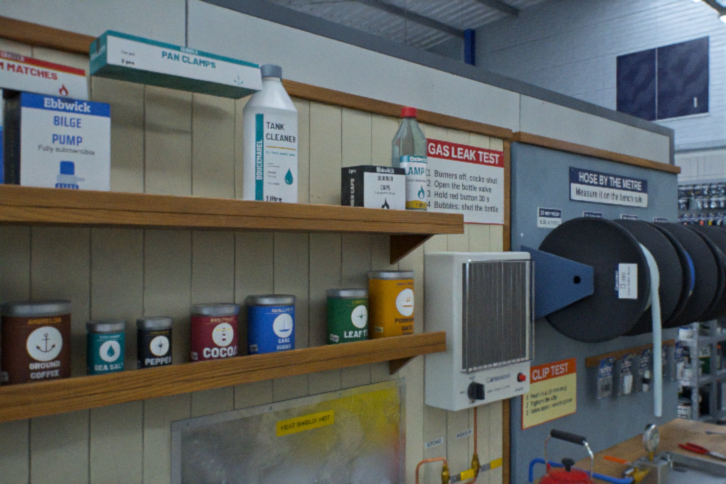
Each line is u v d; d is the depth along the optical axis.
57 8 1.059
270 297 1.173
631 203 2.366
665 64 10.575
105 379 0.931
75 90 0.923
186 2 1.219
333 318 1.313
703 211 8.287
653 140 2.601
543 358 1.972
